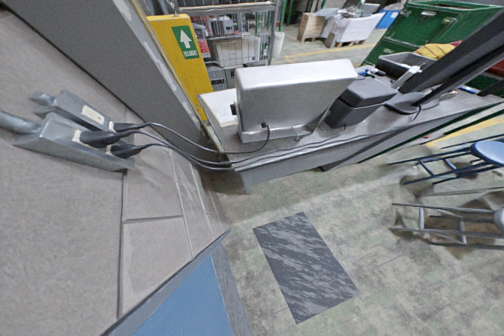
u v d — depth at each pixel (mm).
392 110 456
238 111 270
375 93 297
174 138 564
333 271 780
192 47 540
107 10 220
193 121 506
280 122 334
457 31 1496
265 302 715
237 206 1001
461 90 523
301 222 929
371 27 2660
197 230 441
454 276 768
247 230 910
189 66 600
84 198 174
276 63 2435
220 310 492
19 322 98
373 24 2618
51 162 160
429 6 1462
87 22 225
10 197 120
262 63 1071
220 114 444
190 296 384
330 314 689
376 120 428
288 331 658
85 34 236
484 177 1117
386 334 650
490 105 496
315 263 802
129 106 380
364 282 757
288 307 704
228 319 514
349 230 905
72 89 237
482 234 580
